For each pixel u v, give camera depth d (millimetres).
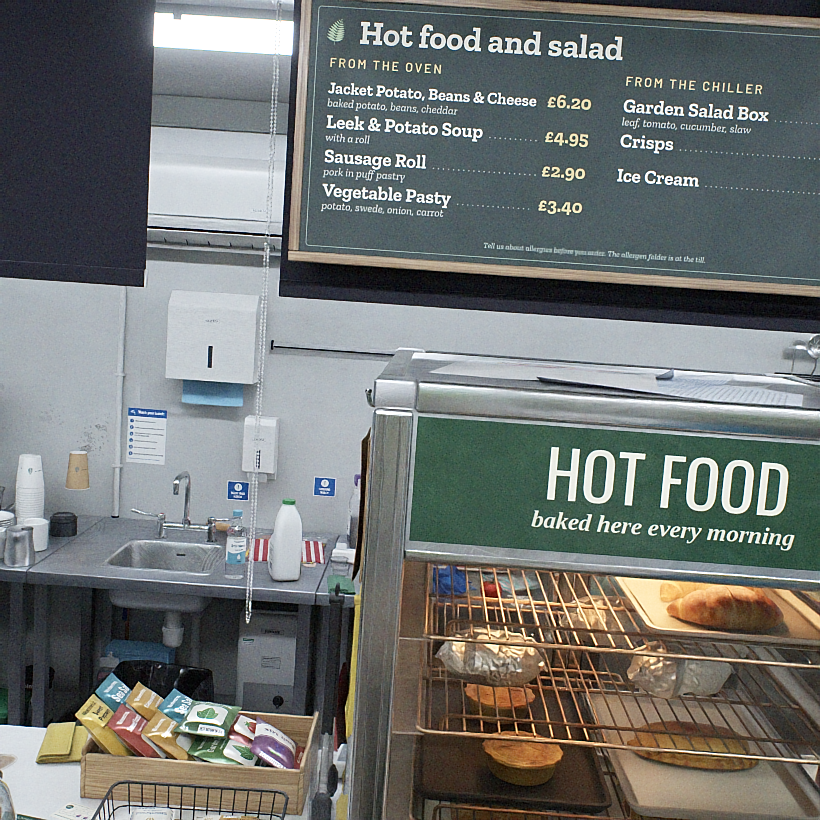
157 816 1667
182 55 2994
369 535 1116
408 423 1100
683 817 1229
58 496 3901
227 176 3496
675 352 3760
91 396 3851
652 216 1513
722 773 1353
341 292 1617
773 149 1496
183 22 2434
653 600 1340
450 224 1524
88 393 3850
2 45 1594
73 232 1624
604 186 1510
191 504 3888
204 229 3623
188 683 3289
